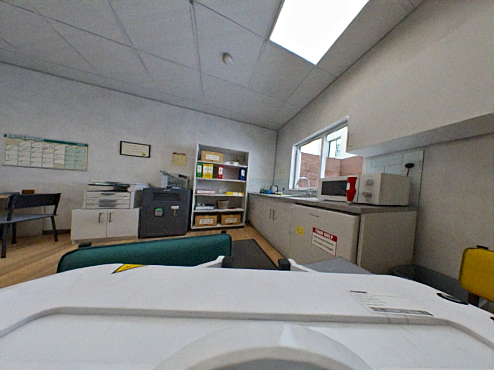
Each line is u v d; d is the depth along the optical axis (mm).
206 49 1265
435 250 769
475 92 529
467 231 678
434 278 723
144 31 1140
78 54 1371
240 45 1216
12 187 1570
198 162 2094
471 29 548
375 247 679
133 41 1224
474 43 539
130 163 1973
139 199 1770
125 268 69
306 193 1861
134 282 57
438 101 617
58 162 1695
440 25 811
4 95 1516
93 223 1493
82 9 1014
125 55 1361
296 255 1043
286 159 2461
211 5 958
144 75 1599
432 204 792
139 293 50
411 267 777
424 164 833
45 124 1642
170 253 328
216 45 1226
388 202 751
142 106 1993
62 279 54
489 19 512
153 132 2060
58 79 1665
